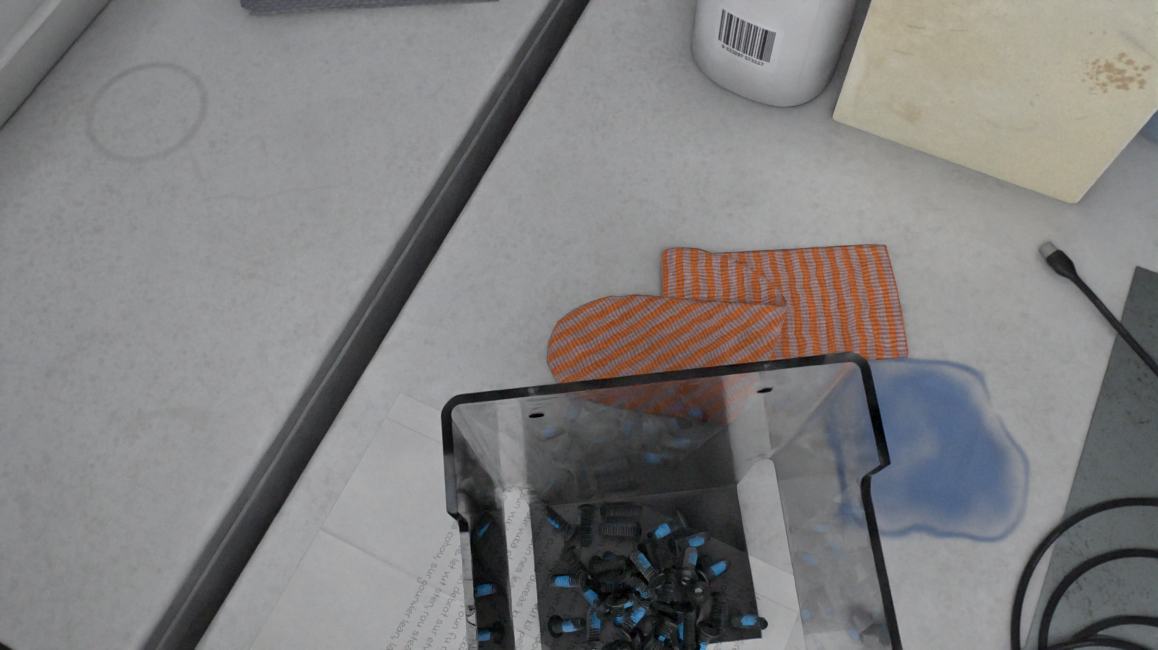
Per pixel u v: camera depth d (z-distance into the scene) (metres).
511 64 0.611
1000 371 0.509
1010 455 0.490
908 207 0.551
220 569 0.517
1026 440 0.493
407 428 0.509
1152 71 0.446
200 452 0.509
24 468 0.509
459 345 0.527
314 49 0.615
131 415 0.519
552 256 0.547
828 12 0.505
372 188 0.571
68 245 0.564
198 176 0.579
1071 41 0.452
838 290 0.528
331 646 0.466
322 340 0.532
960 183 0.556
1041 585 0.464
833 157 0.566
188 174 0.580
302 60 0.612
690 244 0.547
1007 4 0.450
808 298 0.527
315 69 0.609
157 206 0.572
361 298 0.546
